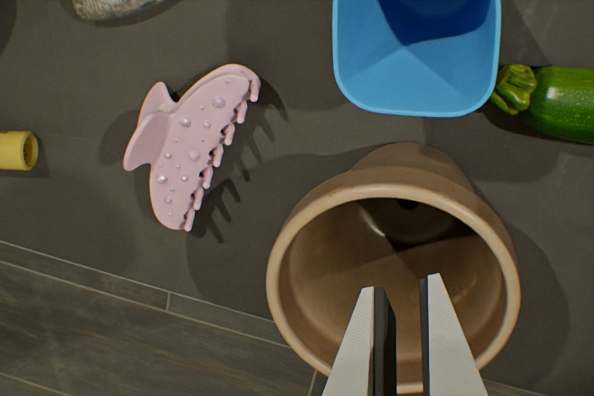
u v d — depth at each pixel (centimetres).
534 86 42.7
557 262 50.4
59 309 183.6
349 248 49.2
